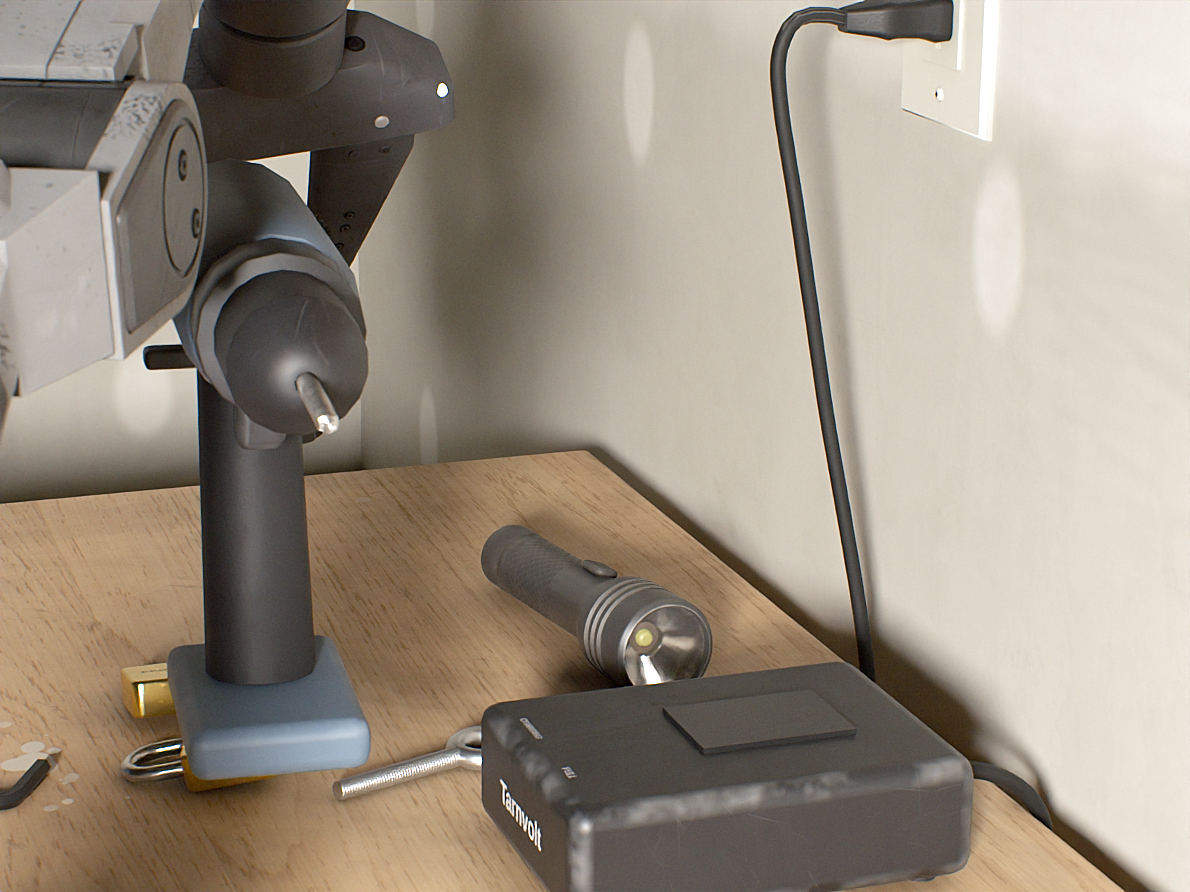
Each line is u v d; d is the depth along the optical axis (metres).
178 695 0.935
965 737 1.149
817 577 1.282
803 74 1.247
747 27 1.304
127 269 0.680
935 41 1.090
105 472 2.025
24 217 0.649
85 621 1.220
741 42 1.312
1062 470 1.049
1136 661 1.009
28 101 0.712
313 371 0.780
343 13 1.030
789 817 0.935
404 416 1.960
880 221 1.183
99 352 0.679
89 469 2.021
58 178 0.661
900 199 1.163
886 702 1.005
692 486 1.426
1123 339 0.997
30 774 1.041
